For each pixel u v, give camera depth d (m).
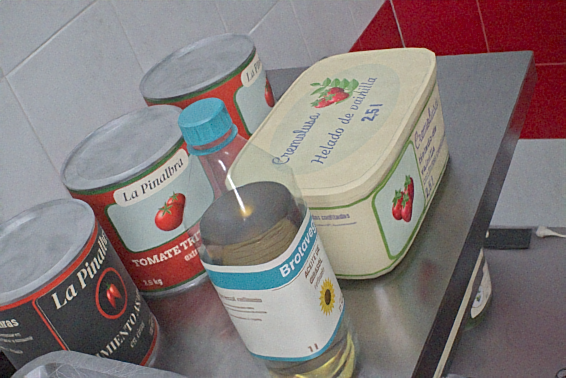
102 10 0.932
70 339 0.683
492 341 1.641
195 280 0.835
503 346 1.618
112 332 0.710
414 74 0.792
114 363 0.495
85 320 0.685
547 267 1.758
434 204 0.801
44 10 0.851
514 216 1.912
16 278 0.680
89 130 0.919
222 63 0.916
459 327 1.125
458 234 0.749
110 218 0.784
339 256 0.728
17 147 0.824
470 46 1.663
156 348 0.767
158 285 0.832
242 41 0.953
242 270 0.554
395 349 0.657
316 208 0.692
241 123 0.907
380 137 0.716
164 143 0.795
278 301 0.565
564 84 1.610
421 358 0.645
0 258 0.721
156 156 0.778
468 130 0.890
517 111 0.911
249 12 1.208
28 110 0.836
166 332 0.783
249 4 1.208
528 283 1.740
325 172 0.700
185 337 0.766
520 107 0.925
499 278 1.789
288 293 0.562
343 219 0.691
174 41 1.053
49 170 0.864
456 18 1.634
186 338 0.765
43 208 0.774
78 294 0.675
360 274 0.737
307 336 0.587
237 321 0.600
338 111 0.783
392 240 0.724
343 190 0.665
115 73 0.955
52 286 0.656
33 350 0.681
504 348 1.612
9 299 0.648
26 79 0.832
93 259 0.690
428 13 1.658
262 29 1.240
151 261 0.812
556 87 1.625
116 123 0.883
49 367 0.519
